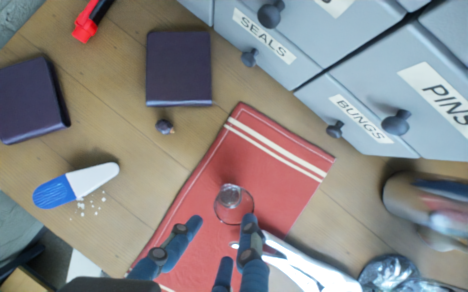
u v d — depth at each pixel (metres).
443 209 0.226
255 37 0.243
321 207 0.317
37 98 0.275
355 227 0.320
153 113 0.303
